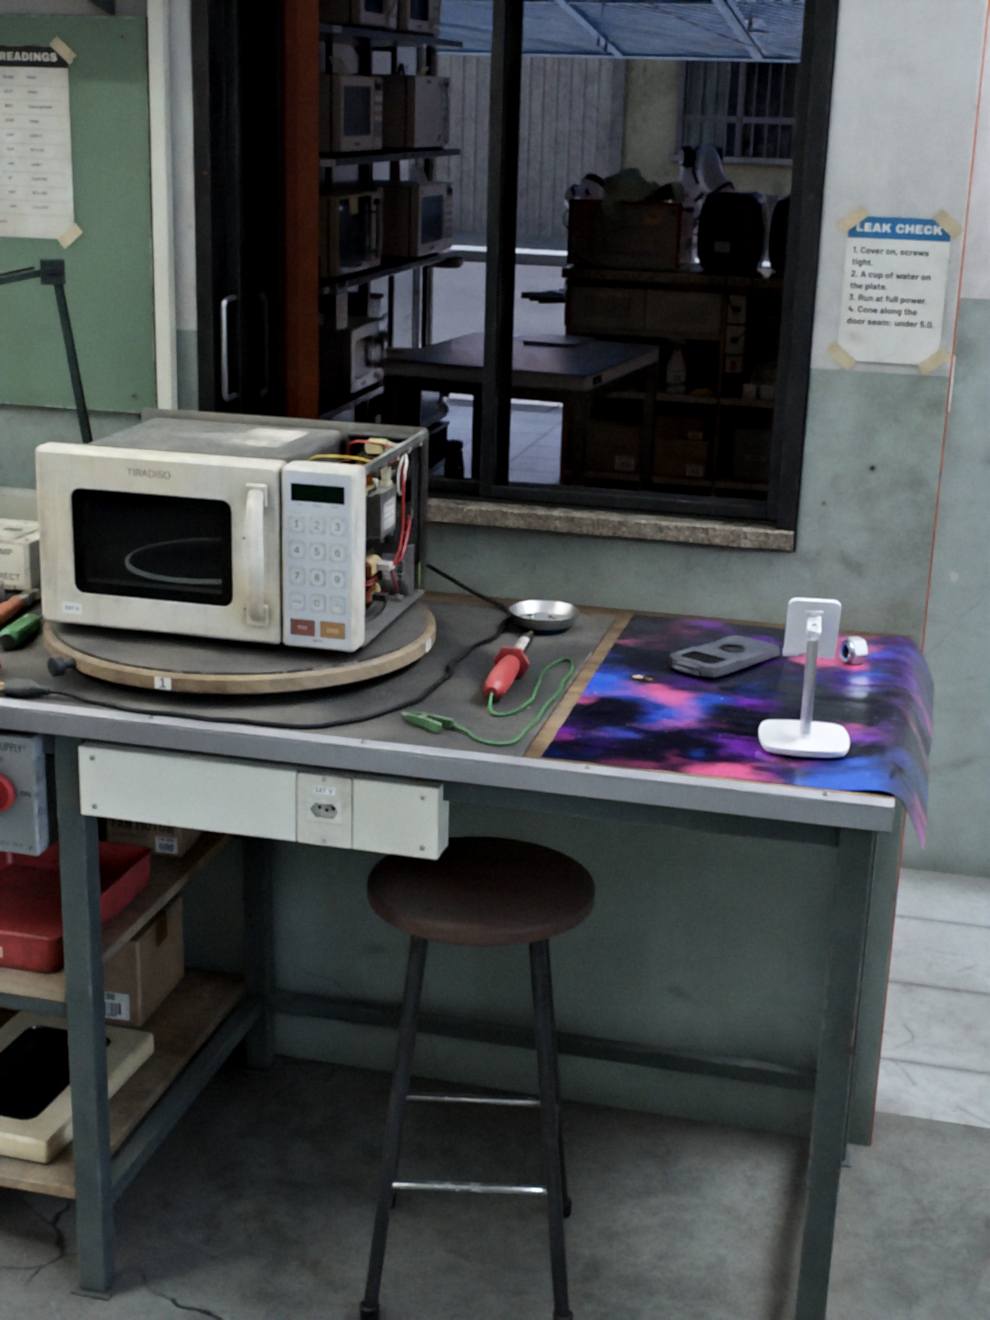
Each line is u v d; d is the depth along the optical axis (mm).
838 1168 2277
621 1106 3155
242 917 3236
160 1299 2623
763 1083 3012
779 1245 2788
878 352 2684
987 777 4077
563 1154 2801
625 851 3016
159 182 2858
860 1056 3017
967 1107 3188
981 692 4025
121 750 2348
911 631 2793
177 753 2343
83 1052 2513
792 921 2978
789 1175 2971
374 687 2465
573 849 3038
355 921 3181
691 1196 2907
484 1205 2868
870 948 2958
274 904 3212
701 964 3040
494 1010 3163
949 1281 2713
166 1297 2628
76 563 2469
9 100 2889
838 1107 2253
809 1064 3044
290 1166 2957
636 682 2526
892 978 3654
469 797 2265
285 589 2399
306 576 2386
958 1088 3250
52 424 3052
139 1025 3037
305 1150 3003
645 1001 3086
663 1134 3079
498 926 2393
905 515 2744
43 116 2883
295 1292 2647
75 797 2398
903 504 2741
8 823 2415
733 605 2850
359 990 3219
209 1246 2747
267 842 3122
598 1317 2611
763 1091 3079
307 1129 3064
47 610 2496
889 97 2582
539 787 2198
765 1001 3031
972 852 4135
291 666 2394
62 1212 2819
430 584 2966
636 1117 3129
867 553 2775
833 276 2671
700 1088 3107
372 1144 3026
